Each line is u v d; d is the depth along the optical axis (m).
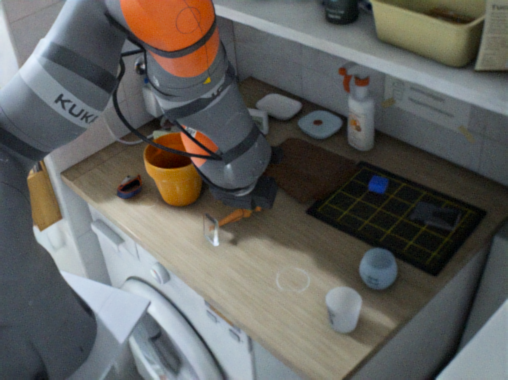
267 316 1.153
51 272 1.061
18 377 1.061
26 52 1.461
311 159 1.450
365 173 1.417
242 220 1.374
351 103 1.447
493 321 0.334
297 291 1.187
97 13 0.921
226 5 1.211
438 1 0.985
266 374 1.228
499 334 0.326
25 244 0.950
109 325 1.180
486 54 0.843
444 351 1.324
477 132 1.308
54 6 1.461
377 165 1.436
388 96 1.468
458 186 1.329
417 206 1.291
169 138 1.475
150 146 1.453
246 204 1.283
